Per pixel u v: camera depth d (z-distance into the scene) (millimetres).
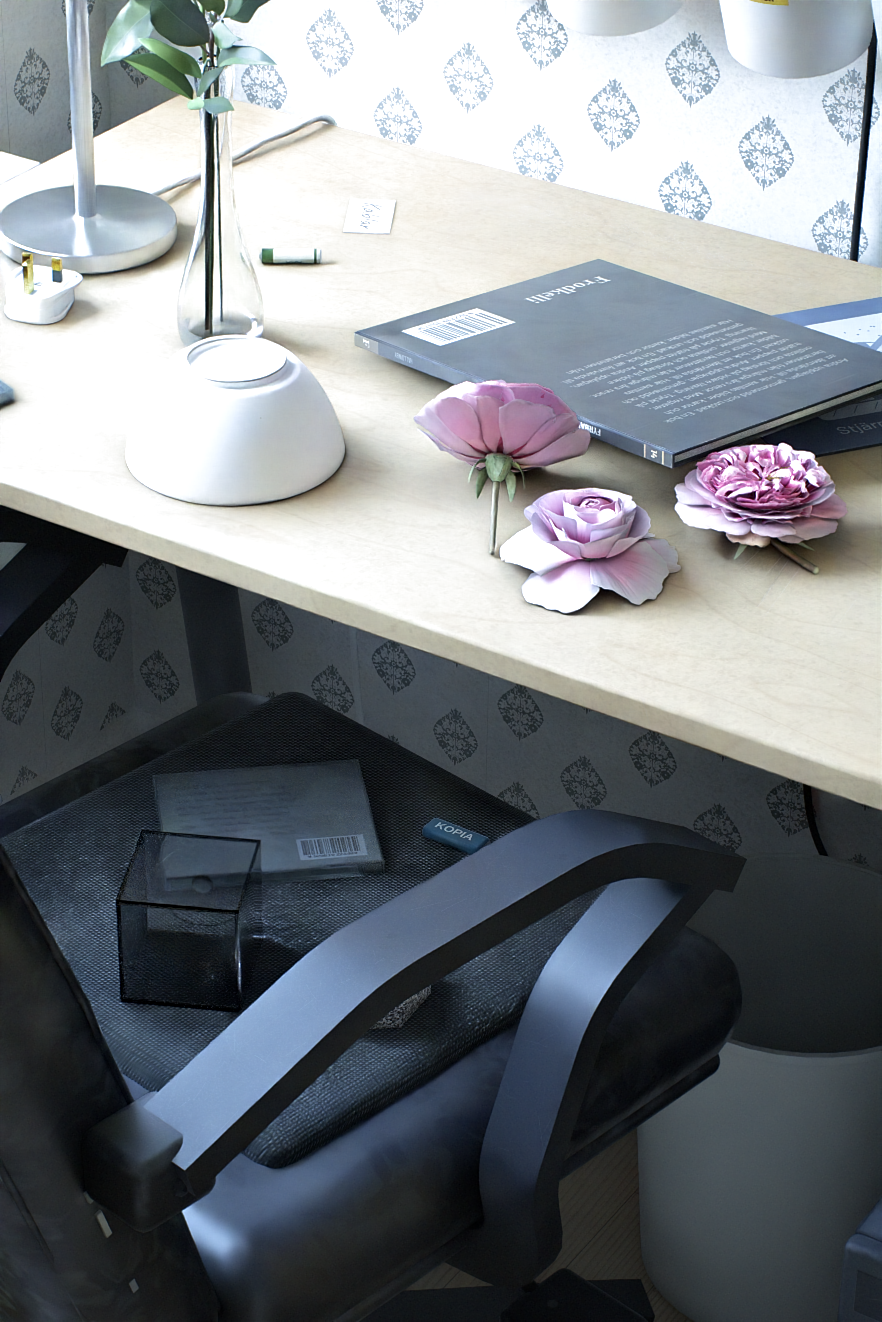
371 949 1692
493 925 1725
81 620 2877
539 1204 1875
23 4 2549
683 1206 2343
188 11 2025
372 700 2819
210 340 2011
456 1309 2252
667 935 1867
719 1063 2102
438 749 2801
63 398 2089
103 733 2957
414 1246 1881
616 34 2267
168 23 2030
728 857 1881
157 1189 1607
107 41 2073
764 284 2257
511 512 1964
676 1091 2073
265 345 2008
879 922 2414
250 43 2573
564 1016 1849
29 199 2328
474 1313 2251
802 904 2434
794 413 1988
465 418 1936
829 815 2590
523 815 2162
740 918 2437
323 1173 1861
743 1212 2308
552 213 2359
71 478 1995
